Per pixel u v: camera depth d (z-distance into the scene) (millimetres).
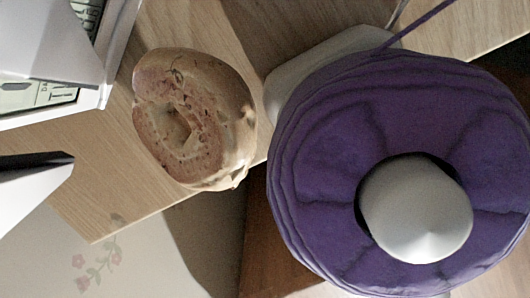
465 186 90
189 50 162
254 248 513
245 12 190
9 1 55
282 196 100
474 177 89
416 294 101
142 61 172
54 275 256
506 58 984
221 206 601
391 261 99
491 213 91
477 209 91
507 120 84
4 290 221
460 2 187
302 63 171
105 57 189
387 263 99
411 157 91
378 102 85
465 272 97
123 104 216
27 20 59
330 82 93
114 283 304
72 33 74
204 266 457
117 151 232
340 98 89
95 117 220
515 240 95
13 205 79
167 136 186
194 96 158
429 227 78
